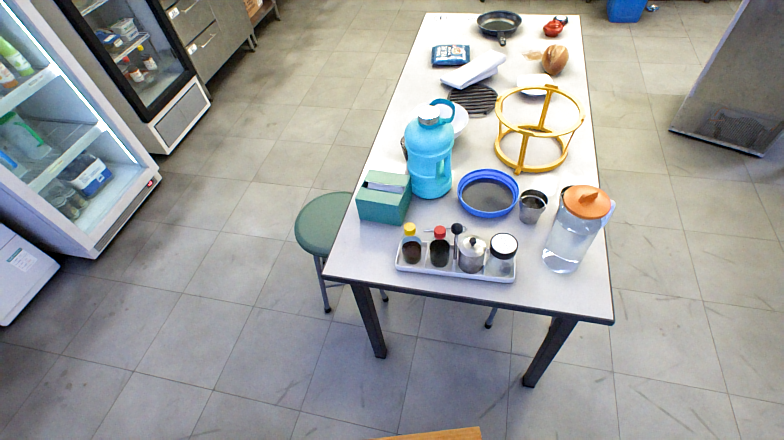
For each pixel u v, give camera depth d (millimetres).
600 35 3149
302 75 3145
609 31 3176
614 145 2354
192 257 2097
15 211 1829
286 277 1968
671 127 2355
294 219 2201
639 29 3156
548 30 1697
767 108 2016
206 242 2153
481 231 1098
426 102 1359
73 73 1843
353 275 1045
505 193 1172
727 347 1583
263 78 3169
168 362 1743
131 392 1674
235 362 1717
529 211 1045
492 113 1419
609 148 2342
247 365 1704
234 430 1545
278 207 2269
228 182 2437
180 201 2369
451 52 1638
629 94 2647
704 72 2073
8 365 1801
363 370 1650
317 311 1837
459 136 1355
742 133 2167
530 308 947
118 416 1617
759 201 2013
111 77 2162
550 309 939
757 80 1964
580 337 1657
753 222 1938
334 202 1607
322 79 3082
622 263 1857
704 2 3324
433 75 1605
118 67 2159
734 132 2189
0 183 1634
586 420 1463
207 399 1628
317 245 1477
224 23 2975
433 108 1019
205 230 2208
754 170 2143
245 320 1839
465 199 1172
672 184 2130
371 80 3013
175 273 2041
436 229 940
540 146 1291
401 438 594
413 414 1527
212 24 2854
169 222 2270
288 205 2272
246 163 2534
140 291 1990
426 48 1745
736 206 2005
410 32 3441
